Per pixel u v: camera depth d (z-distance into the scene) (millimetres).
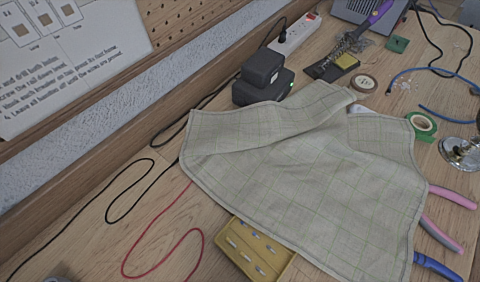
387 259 354
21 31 233
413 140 478
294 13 703
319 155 468
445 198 430
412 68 618
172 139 491
